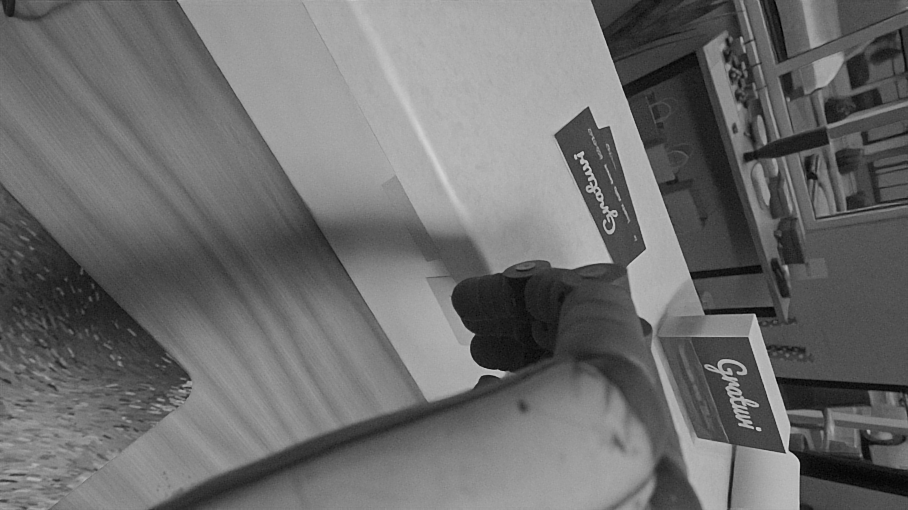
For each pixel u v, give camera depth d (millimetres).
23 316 279
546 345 111
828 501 2978
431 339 412
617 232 249
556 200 212
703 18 2000
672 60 2165
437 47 167
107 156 322
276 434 377
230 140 385
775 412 241
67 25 317
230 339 362
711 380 254
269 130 393
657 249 292
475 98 179
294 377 394
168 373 328
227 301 365
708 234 2515
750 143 1909
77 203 307
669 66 2053
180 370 333
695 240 2583
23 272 282
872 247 2061
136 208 330
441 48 169
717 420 266
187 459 330
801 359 2254
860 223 2069
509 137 192
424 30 164
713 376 252
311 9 157
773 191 1975
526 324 116
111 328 308
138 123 339
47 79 305
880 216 2006
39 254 288
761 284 2477
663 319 283
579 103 243
